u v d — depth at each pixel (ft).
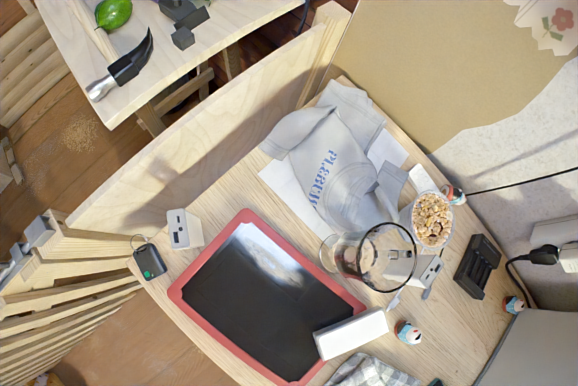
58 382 2.402
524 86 0.729
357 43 1.360
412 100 1.329
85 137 3.766
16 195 3.320
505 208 1.167
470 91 0.983
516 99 0.795
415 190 1.360
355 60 1.469
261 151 1.352
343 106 1.463
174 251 1.160
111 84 0.982
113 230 1.202
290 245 1.175
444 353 1.064
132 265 1.116
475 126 1.074
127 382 2.675
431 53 1.032
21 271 0.703
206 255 1.128
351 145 1.306
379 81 1.436
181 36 1.062
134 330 2.963
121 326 2.956
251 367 0.979
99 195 0.891
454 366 1.034
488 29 0.724
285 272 1.138
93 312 1.926
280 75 1.353
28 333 1.070
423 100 1.264
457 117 1.140
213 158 1.585
